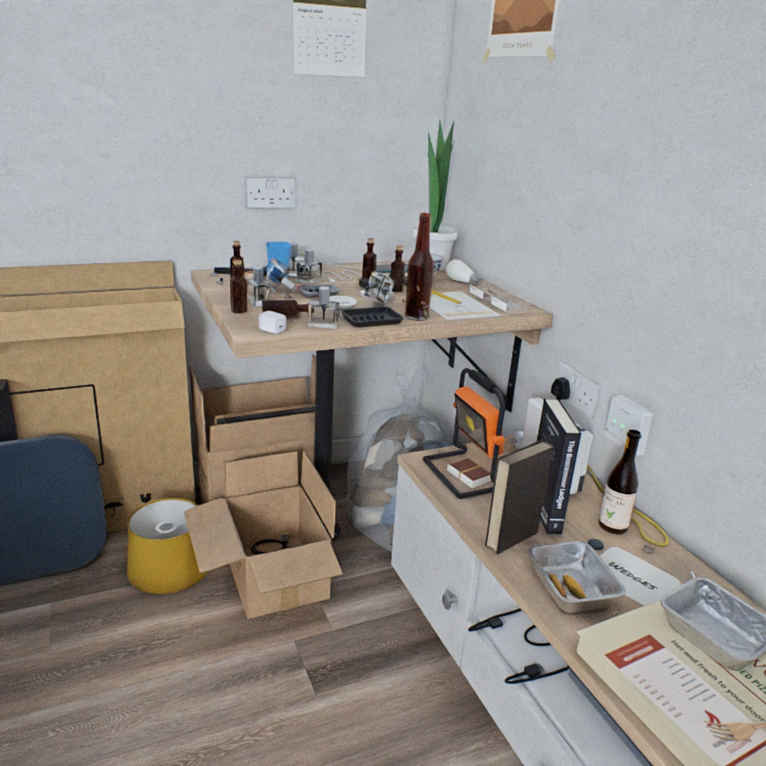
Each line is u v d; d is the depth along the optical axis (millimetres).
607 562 1285
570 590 1204
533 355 1776
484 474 1528
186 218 1880
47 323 1663
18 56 1587
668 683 972
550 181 1634
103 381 1789
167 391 1870
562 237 1616
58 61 1622
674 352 1339
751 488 1211
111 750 1334
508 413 1917
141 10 1649
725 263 1209
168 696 1458
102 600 1713
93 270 1813
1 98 1606
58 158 1700
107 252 1832
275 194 1944
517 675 1244
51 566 1770
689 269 1283
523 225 1754
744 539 1236
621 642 1042
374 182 2059
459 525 1371
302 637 1636
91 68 1654
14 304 1762
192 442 2153
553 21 1560
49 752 1323
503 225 1838
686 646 1042
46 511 1730
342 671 1547
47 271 1769
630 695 968
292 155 1929
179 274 1932
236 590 1774
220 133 1830
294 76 1849
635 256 1407
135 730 1378
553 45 1570
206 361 2066
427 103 2029
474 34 1867
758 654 974
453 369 2189
